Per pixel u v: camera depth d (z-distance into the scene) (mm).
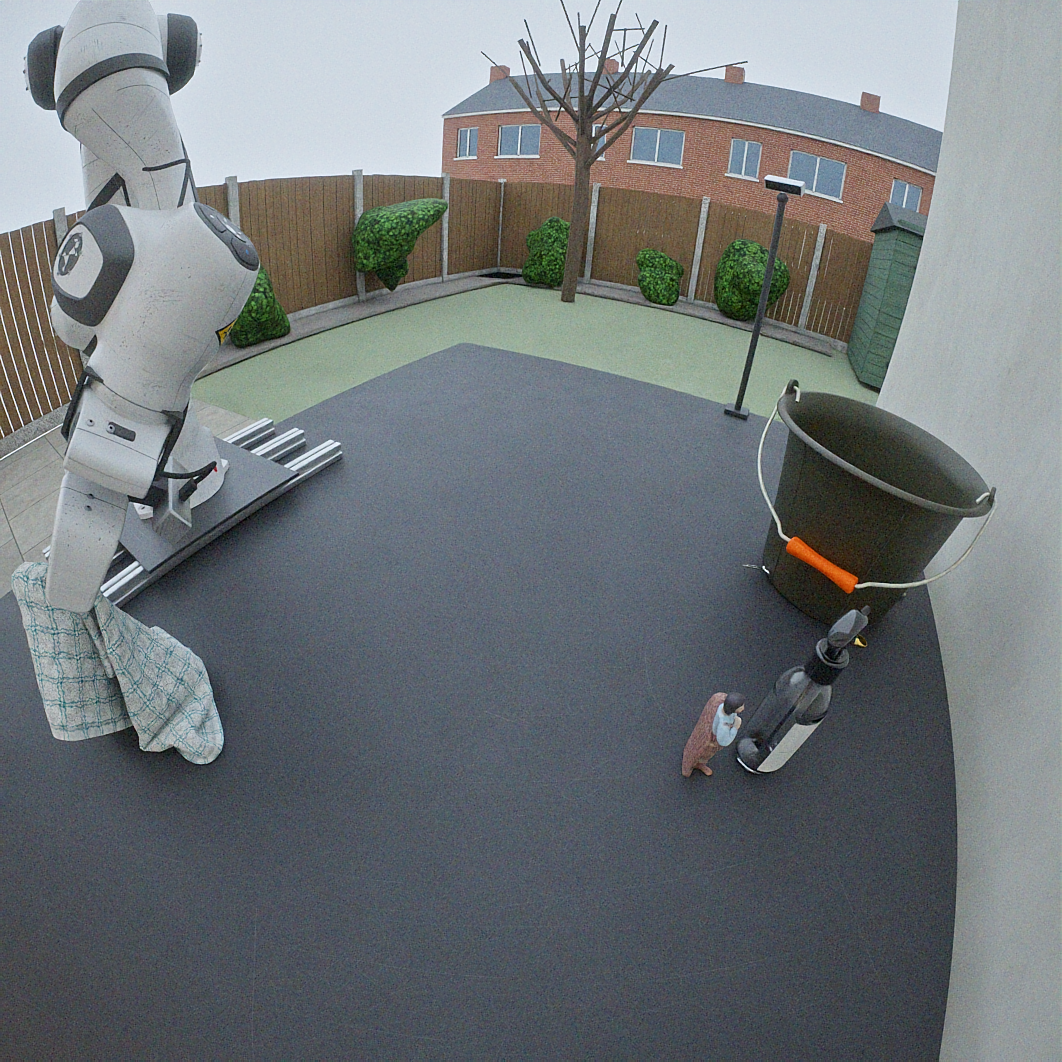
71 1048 124
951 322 921
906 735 445
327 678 481
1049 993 144
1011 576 508
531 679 507
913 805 373
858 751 435
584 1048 224
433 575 623
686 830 377
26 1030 116
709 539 728
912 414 1156
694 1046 220
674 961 280
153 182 290
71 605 233
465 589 608
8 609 458
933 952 243
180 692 393
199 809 337
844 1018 217
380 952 274
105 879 252
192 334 249
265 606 551
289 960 252
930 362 1059
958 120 792
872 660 540
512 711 473
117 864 268
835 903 305
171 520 307
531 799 398
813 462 515
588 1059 216
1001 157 574
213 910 267
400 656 516
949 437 860
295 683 470
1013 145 511
